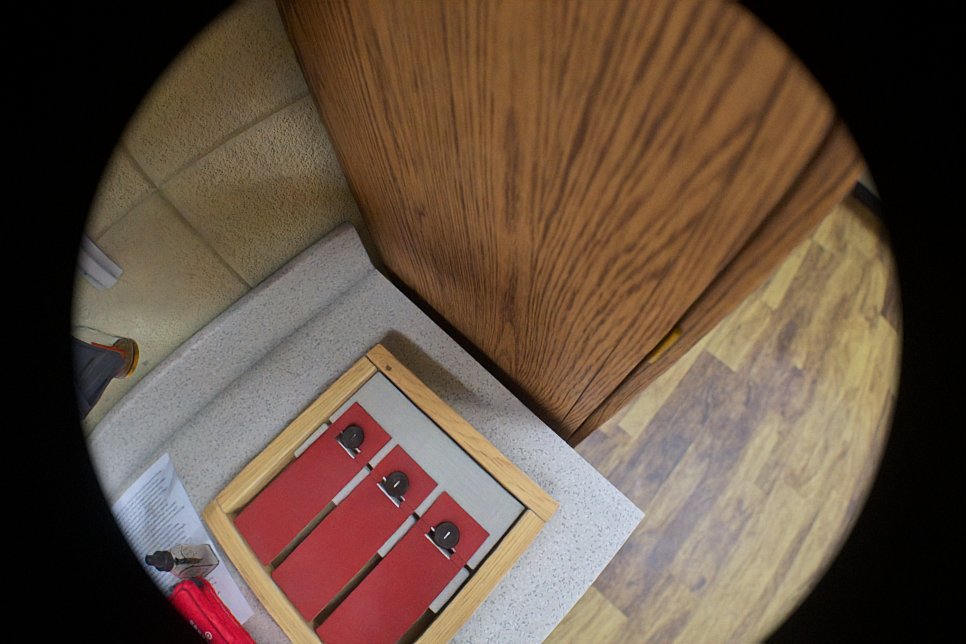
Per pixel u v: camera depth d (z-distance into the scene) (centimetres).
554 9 12.2
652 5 9.8
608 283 21.3
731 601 93.0
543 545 38.9
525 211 22.4
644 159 14.2
